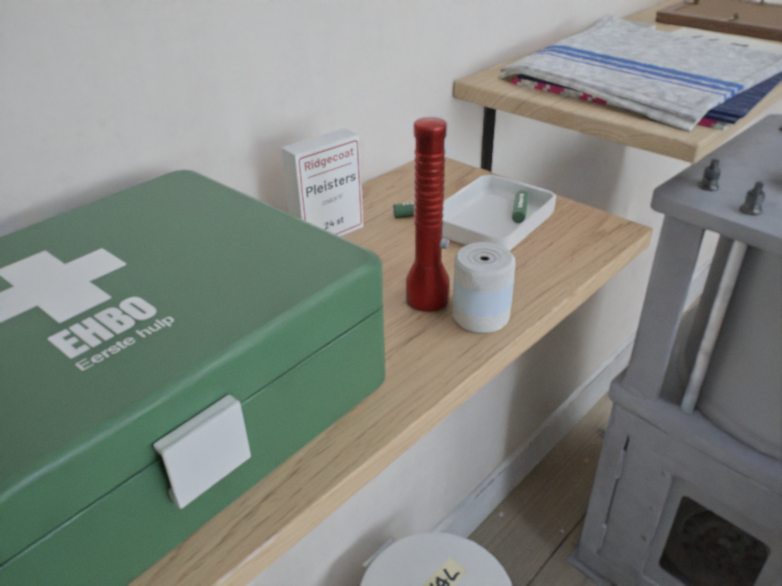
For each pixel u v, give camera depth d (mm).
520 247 656
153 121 559
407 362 517
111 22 504
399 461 1114
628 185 1394
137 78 535
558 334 1425
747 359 960
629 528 1217
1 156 483
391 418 469
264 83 627
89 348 363
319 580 1068
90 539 331
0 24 451
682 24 1034
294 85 653
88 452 310
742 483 997
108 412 323
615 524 1240
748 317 939
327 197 644
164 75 551
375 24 701
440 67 805
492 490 1447
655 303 1000
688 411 1059
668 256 952
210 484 369
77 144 520
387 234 680
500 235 669
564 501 1518
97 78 512
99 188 547
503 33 872
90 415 321
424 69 785
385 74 740
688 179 943
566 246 656
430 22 762
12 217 505
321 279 415
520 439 1500
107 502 331
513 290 595
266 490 419
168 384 339
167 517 367
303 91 664
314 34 647
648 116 707
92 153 531
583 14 1001
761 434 988
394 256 645
